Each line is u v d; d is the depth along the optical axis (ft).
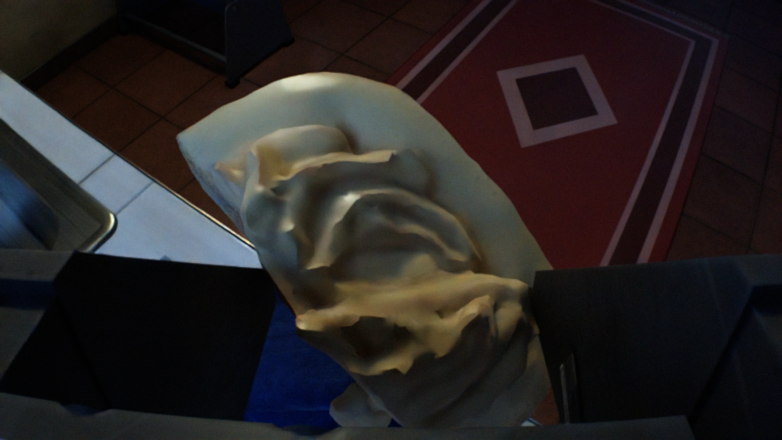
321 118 0.513
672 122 5.802
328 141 0.482
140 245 1.666
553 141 5.593
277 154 0.461
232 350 0.352
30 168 1.864
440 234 0.474
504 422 0.466
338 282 0.415
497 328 0.405
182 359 0.268
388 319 0.399
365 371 0.383
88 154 1.912
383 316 0.398
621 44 6.696
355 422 0.425
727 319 0.167
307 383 1.311
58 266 0.168
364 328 0.393
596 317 0.302
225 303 0.340
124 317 0.209
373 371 0.383
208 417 0.302
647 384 0.228
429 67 6.327
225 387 0.335
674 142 5.606
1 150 1.926
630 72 6.337
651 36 6.842
